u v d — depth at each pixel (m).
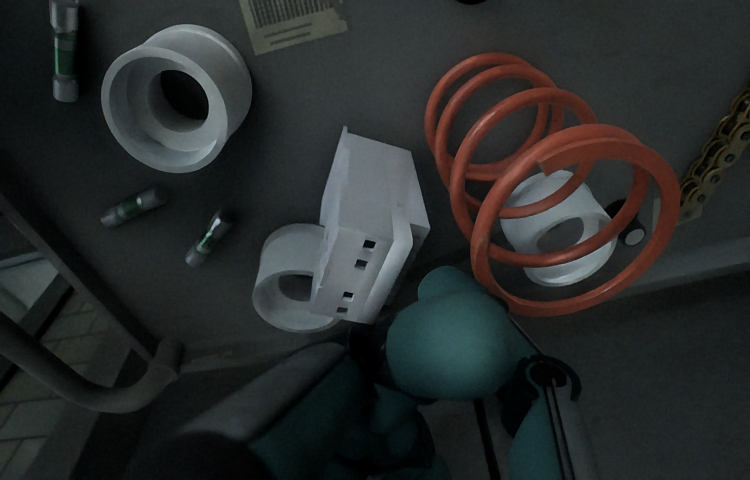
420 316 0.073
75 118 0.213
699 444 0.280
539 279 0.248
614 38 0.195
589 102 0.218
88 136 0.221
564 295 0.305
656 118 0.225
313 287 0.187
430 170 0.247
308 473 0.051
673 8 0.184
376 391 0.086
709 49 0.197
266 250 0.267
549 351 0.380
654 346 0.352
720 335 0.341
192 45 0.166
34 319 0.525
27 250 0.822
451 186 0.159
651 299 0.392
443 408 0.363
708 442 0.279
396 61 0.203
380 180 0.189
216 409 0.052
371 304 0.179
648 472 0.275
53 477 0.317
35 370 0.268
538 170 0.248
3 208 0.226
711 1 0.182
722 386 0.307
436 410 0.363
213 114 0.189
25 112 0.208
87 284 0.277
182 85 0.206
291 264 0.239
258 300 0.253
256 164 0.240
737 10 0.185
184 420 0.414
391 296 0.199
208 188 0.249
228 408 0.051
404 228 0.164
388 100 0.217
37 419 0.389
